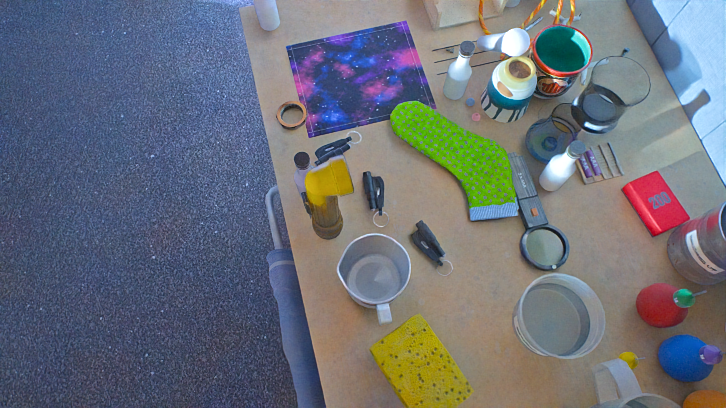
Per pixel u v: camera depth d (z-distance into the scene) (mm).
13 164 1848
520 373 772
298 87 934
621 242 839
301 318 862
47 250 1743
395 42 966
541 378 769
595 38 971
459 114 917
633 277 820
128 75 1971
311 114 915
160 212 1788
